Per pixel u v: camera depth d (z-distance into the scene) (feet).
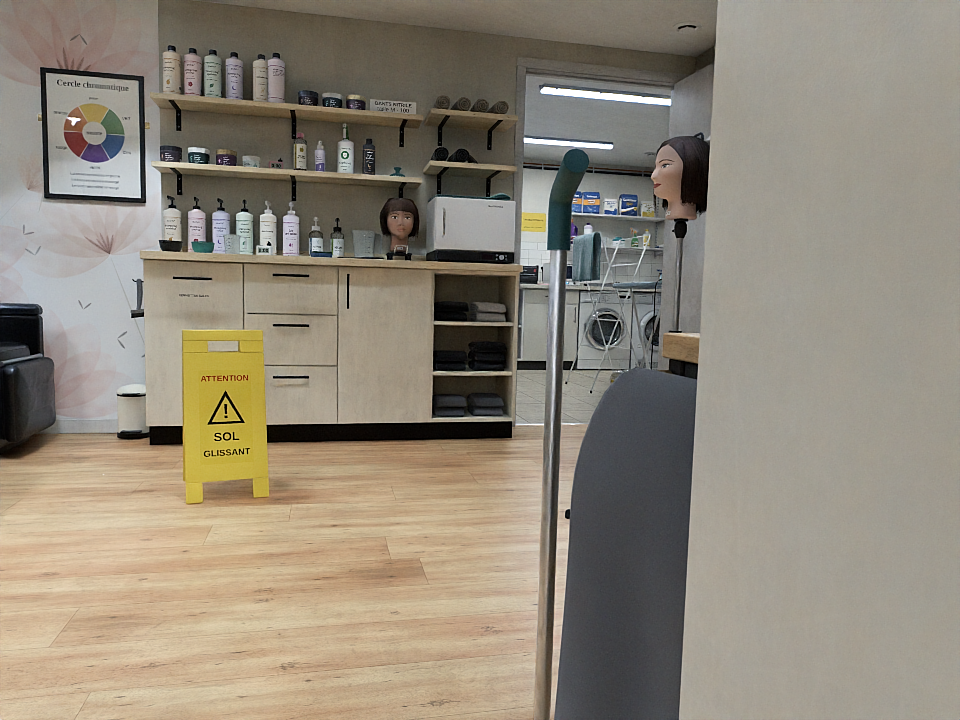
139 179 11.636
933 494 0.402
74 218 11.507
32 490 8.441
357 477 9.435
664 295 13.907
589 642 1.476
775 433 0.542
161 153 11.301
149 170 11.685
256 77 11.499
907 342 0.420
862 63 0.456
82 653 4.708
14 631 4.984
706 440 0.640
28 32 11.112
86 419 11.807
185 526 7.296
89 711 4.065
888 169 0.435
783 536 0.532
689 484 1.156
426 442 11.818
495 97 12.839
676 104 13.476
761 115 0.562
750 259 0.575
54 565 6.184
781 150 0.537
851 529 0.464
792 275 0.524
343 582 5.981
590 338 24.557
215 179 11.925
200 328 10.869
